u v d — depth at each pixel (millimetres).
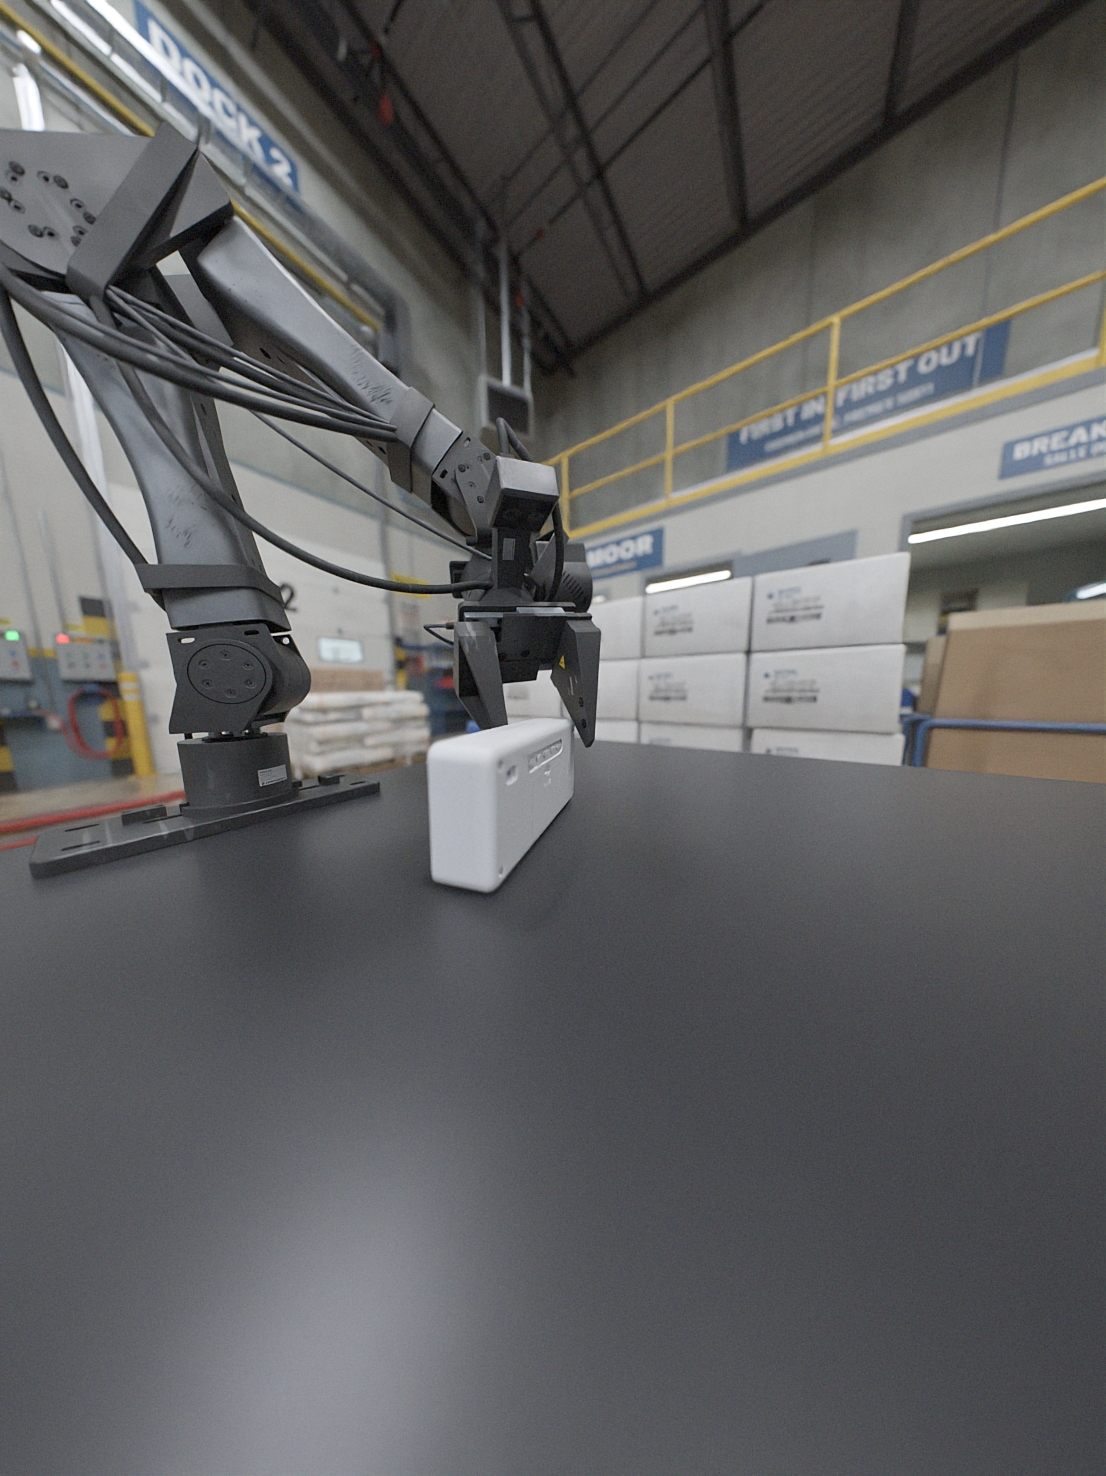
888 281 4892
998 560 4604
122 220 189
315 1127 77
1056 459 2102
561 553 263
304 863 195
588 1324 53
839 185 5065
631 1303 54
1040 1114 77
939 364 4703
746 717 951
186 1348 51
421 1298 55
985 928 136
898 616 712
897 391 4960
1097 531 3790
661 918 144
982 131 4288
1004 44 4096
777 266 5578
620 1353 50
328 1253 59
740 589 865
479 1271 57
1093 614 1023
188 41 3430
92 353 198
